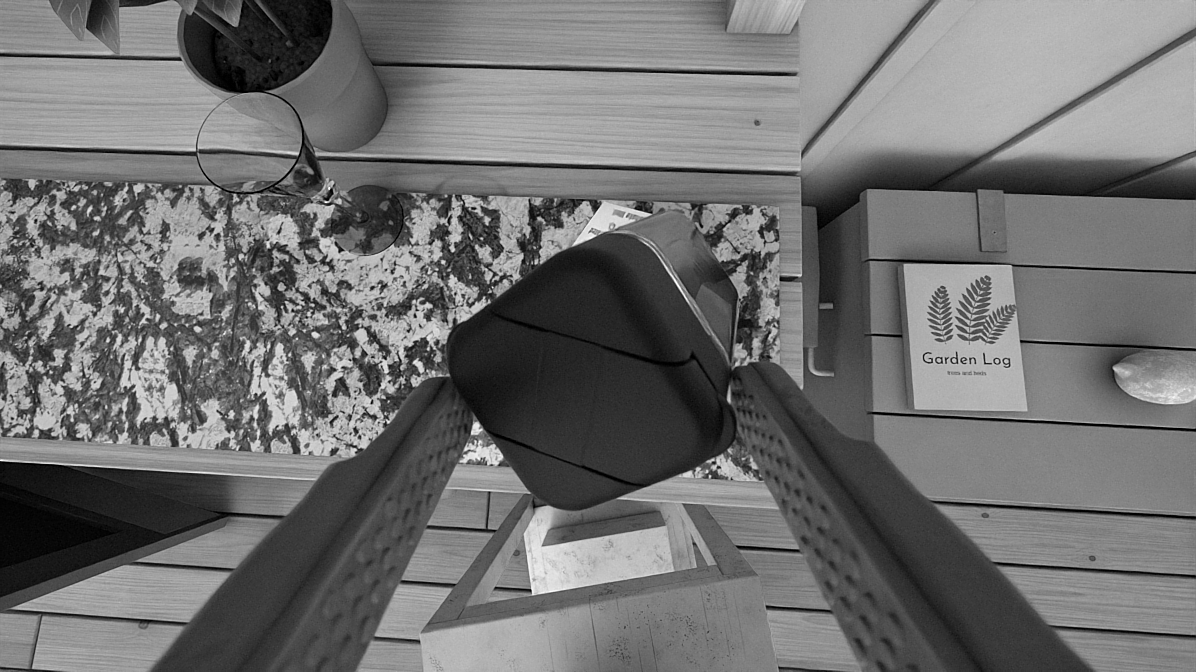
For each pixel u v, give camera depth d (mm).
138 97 417
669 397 82
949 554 53
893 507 60
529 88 406
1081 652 1097
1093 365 661
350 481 72
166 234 395
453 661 464
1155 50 504
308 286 384
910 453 653
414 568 1172
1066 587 1117
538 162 398
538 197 392
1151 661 1089
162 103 416
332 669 55
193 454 371
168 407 374
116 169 408
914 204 702
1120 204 692
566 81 406
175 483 1223
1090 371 660
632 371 83
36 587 791
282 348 377
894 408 662
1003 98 597
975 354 655
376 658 1146
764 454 90
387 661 1144
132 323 385
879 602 52
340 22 310
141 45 425
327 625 55
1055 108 612
